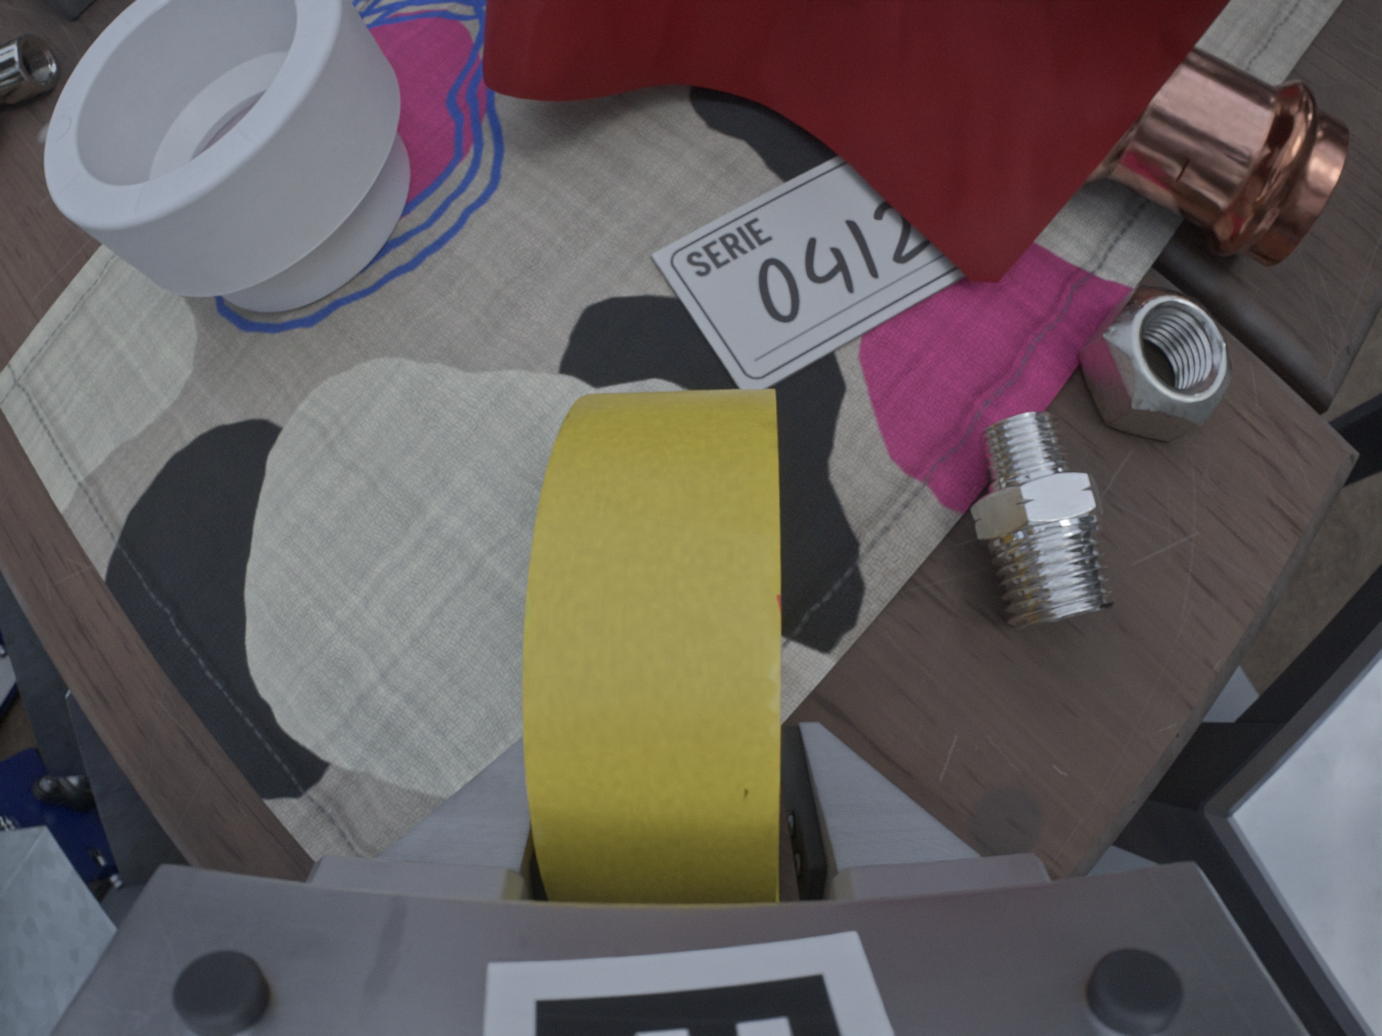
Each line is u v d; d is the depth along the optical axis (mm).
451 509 150
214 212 119
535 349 155
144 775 148
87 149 125
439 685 143
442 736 141
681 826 71
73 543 162
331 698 145
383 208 157
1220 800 184
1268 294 141
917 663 136
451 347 156
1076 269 145
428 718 142
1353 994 159
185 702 150
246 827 143
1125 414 130
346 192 136
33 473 167
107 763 566
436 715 142
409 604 147
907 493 140
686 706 70
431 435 153
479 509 149
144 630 153
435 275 160
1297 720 186
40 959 628
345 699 145
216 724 147
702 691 70
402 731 142
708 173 158
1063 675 132
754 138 159
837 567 139
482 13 176
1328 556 902
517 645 143
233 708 147
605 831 72
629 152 160
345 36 121
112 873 781
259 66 150
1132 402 127
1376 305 138
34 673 644
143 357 167
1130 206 146
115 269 175
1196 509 134
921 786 131
